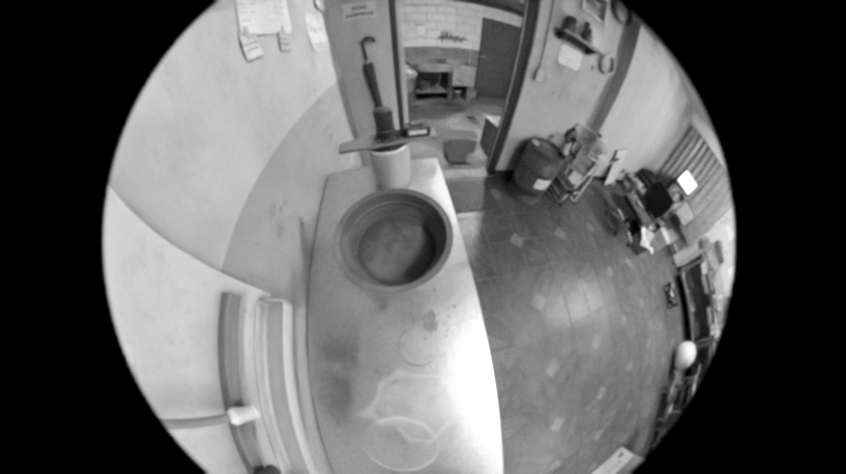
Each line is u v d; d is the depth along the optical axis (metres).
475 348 0.363
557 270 1.317
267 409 0.149
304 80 0.397
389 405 0.299
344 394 0.307
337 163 0.791
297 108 0.398
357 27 0.517
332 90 0.665
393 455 0.225
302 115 0.436
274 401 0.168
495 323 1.152
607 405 0.587
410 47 2.263
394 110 1.111
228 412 0.066
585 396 0.728
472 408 0.289
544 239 1.470
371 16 0.465
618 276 1.220
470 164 1.964
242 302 0.200
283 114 0.335
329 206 0.573
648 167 1.498
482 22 1.680
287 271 0.369
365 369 0.342
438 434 0.258
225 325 0.138
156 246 0.055
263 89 0.227
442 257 0.371
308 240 0.493
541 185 1.404
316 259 0.478
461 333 0.382
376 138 0.439
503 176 1.875
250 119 0.220
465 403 0.298
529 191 1.515
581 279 1.256
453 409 0.292
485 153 2.086
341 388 0.315
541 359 0.981
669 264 1.146
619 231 1.386
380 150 0.537
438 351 0.363
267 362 0.204
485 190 1.751
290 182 0.408
